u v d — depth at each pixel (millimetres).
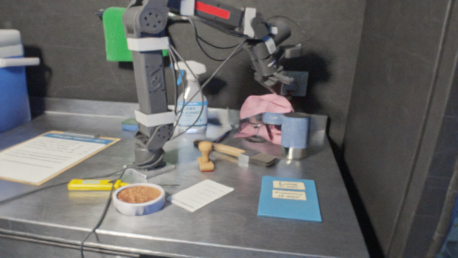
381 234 663
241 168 841
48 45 1220
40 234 600
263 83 956
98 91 1256
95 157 882
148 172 779
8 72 1034
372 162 781
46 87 1281
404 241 552
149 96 731
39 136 1014
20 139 992
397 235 584
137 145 794
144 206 619
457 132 475
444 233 474
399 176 605
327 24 1063
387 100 716
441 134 480
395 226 603
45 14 1180
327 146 1014
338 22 1056
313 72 1121
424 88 532
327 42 1082
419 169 528
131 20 670
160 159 786
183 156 905
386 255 628
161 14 671
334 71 1110
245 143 1017
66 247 600
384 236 644
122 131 1091
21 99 1108
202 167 806
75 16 1168
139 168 790
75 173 787
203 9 735
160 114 752
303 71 1122
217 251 554
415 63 578
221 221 616
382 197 685
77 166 825
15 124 1095
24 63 1078
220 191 719
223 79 1172
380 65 790
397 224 601
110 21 1068
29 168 795
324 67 1110
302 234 585
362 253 538
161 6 666
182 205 661
